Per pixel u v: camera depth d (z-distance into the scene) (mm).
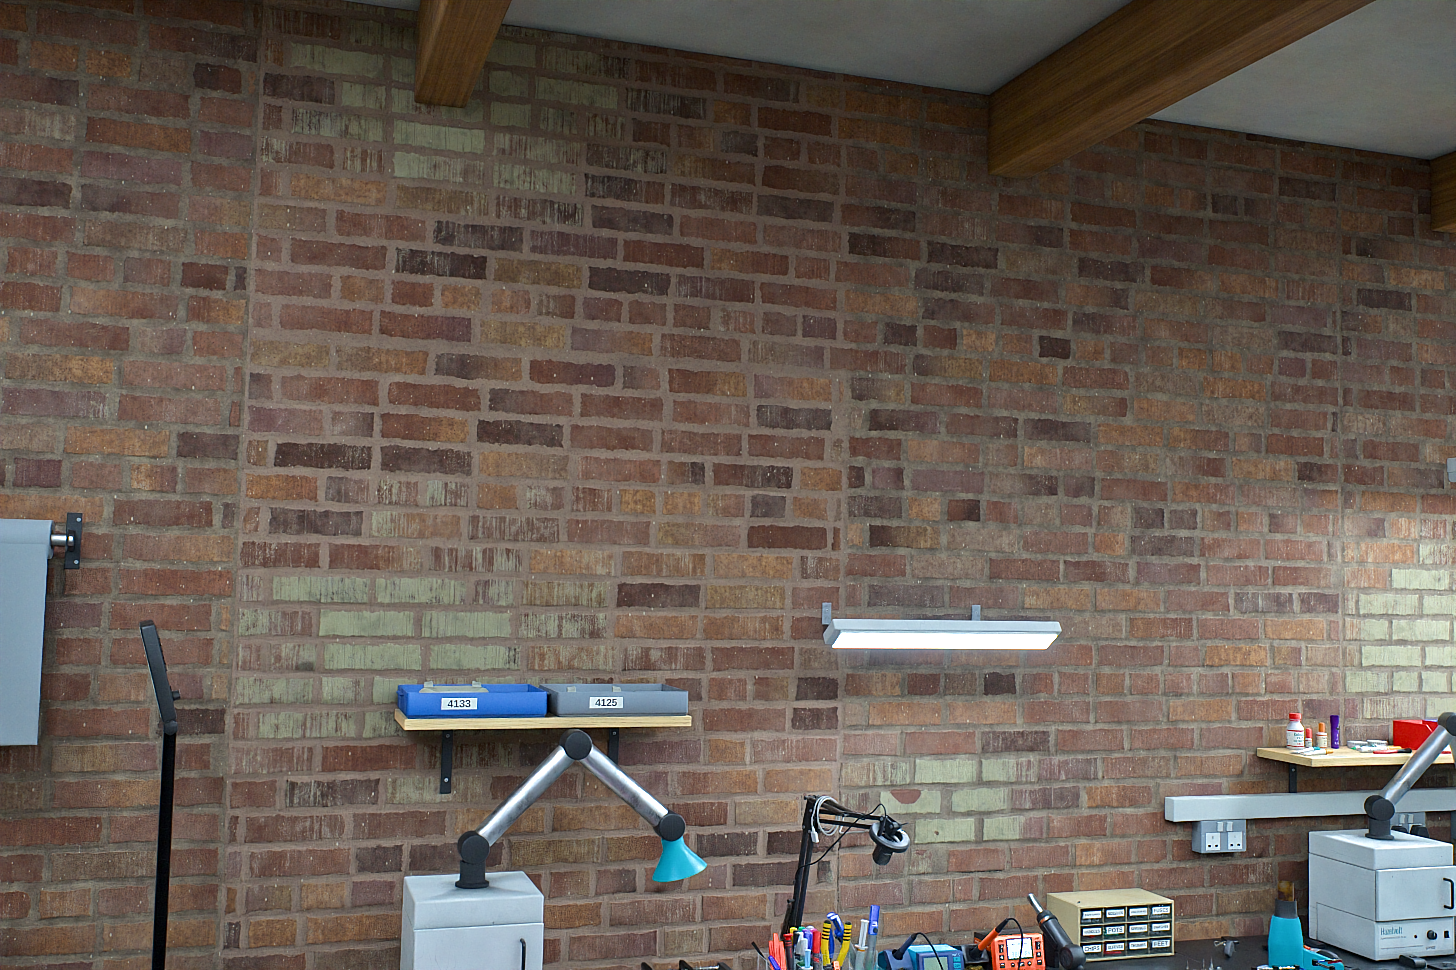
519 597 3257
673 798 3346
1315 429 4012
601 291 3364
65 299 2985
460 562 3216
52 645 2938
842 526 3528
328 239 3167
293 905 3059
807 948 3156
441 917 2786
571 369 3326
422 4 3136
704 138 3469
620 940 3285
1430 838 4059
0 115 2965
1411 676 4071
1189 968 3472
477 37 2838
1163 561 3825
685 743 3363
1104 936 3567
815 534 3501
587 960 3257
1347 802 3923
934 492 3616
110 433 2997
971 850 3587
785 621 3463
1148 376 3844
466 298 3258
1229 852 3836
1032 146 3497
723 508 3428
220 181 3098
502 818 2932
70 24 3018
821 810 3194
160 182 3058
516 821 3222
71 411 2974
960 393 3656
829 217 3564
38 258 2972
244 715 3049
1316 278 4048
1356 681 4007
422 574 3189
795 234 3532
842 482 3533
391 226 3212
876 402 3576
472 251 3269
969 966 3322
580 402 3329
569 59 3370
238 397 3084
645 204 3410
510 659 3241
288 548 3099
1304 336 4021
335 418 3147
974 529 3644
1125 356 3824
